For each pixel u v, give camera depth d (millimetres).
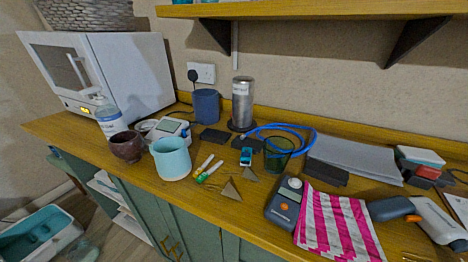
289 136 646
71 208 1360
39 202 1341
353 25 493
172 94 854
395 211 348
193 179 456
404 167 466
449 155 546
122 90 623
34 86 1170
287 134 658
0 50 1010
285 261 394
